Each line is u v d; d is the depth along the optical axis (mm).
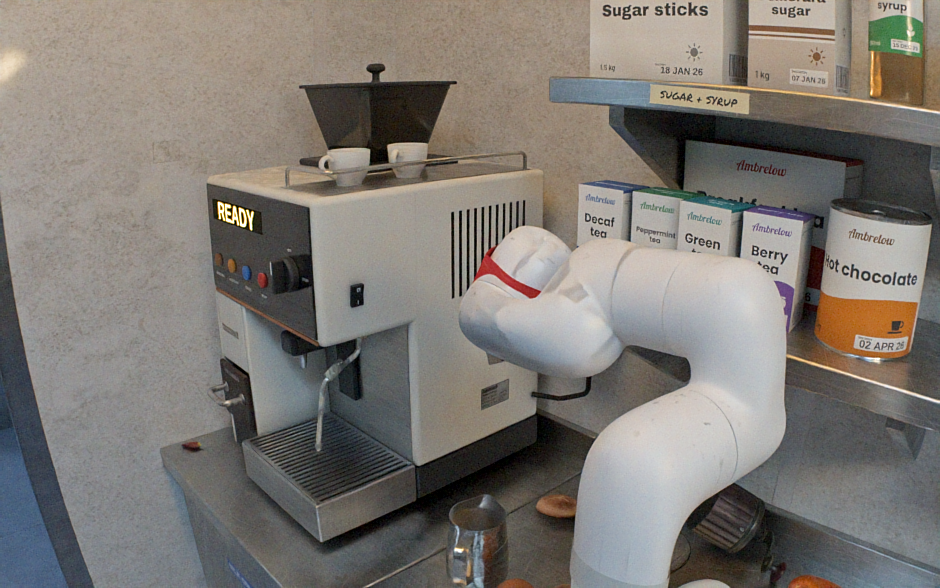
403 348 1104
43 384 1129
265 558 1018
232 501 1164
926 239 645
